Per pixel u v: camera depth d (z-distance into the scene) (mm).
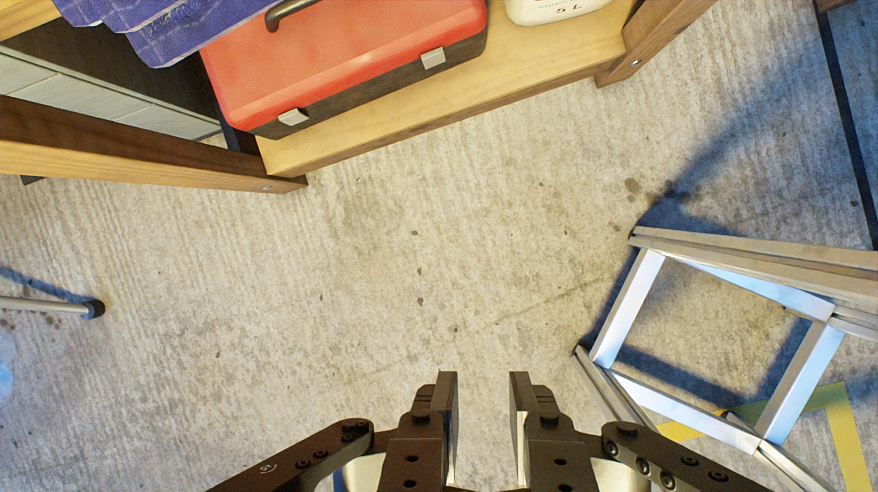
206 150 680
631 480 111
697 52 955
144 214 1117
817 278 436
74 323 1163
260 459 1142
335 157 895
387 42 655
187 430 1156
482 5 643
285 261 1089
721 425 881
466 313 1055
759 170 963
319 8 661
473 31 671
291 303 1097
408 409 1090
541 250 1024
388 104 825
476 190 1028
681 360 1013
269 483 99
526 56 793
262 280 1100
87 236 1138
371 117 830
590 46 781
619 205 998
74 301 1158
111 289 1144
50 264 1156
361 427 120
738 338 997
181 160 612
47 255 1154
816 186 954
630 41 747
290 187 1012
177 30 139
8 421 1210
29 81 604
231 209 1092
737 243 587
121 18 134
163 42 140
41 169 463
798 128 948
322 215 1070
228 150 744
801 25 931
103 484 1196
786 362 991
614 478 112
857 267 401
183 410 1152
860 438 989
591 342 1031
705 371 1010
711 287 993
